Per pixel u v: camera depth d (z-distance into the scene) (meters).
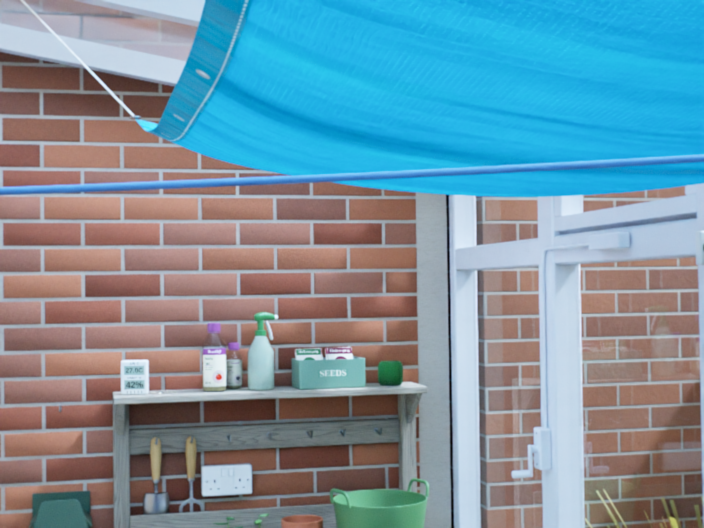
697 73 0.888
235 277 3.270
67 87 3.170
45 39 3.110
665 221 2.228
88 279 3.170
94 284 3.174
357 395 3.173
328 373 3.180
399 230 3.391
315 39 0.901
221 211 3.265
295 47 0.927
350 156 1.212
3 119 3.127
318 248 3.331
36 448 3.126
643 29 0.823
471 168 0.546
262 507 3.272
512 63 0.895
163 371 3.214
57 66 3.170
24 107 3.141
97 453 3.169
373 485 3.353
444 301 3.425
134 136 3.211
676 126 1.010
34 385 3.129
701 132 1.028
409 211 3.401
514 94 0.956
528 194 1.433
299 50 0.930
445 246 3.430
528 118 1.009
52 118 3.163
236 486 3.216
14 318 3.120
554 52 0.869
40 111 3.156
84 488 3.159
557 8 0.804
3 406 3.112
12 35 3.090
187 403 3.228
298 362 3.167
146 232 3.213
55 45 3.116
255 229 3.287
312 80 0.985
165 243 3.225
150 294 3.211
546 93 0.948
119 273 3.196
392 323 3.380
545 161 1.148
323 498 3.315
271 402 3.286
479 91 0.957
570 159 1.134
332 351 3.286
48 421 3.135
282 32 0.907
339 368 3.190
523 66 0.899
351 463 3.343
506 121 1.022
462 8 0.817
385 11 0.835
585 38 0.842
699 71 0.884
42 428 3.136
